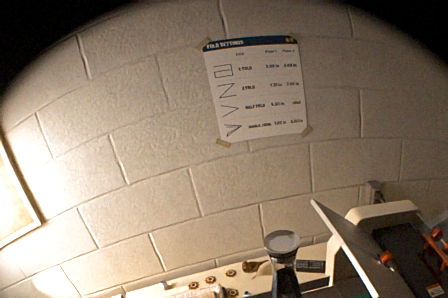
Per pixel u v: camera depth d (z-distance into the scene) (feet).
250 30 1.729
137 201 2.971
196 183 2.964
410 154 2.947
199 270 3.897
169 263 3.712
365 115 2.538
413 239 2.812
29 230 2.756
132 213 3.067
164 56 1.828
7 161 2.030
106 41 1.519
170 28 1.592
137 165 2.656
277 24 1.682
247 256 3.866
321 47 1.897
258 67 2.067
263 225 3.539
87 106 2.009
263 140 2.706
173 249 3.562
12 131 1.849
